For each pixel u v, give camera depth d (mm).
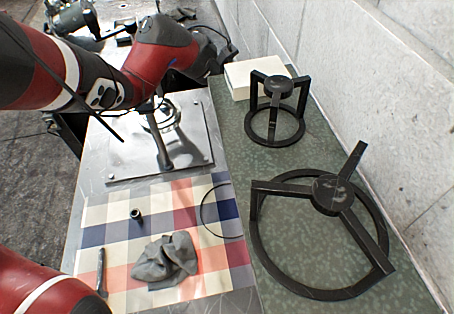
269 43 765
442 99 257
